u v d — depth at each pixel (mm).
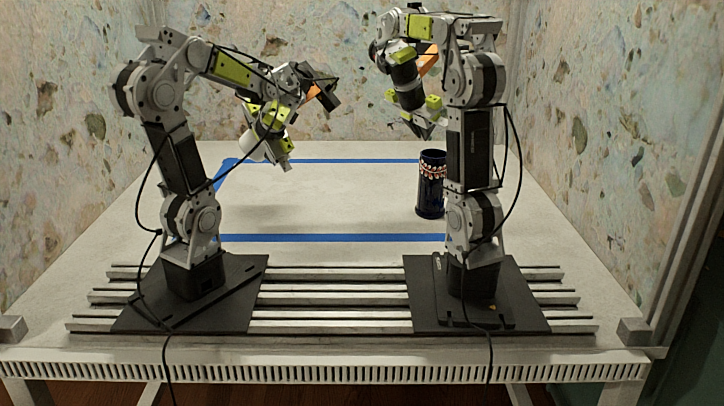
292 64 953
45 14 983
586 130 1099
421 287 872
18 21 901
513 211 1238
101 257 1038
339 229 1153
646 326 789
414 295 851
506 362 771
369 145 1682
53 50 1013
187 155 730
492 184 804
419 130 1059
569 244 1092
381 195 1322
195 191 759
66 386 1717
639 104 888
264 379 783
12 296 890
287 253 1057
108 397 1677
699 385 920
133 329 767
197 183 762
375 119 1691
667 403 1017
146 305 760
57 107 1031
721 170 647
